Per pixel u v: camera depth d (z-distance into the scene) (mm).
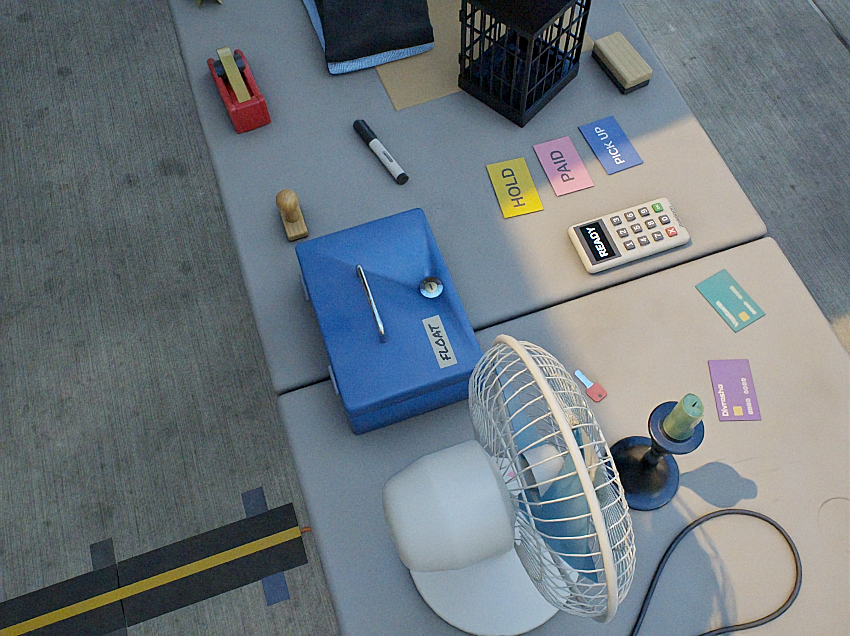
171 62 2321
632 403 1033
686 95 2228
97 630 1610
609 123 1243
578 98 1270
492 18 1225
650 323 1085
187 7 1380
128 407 1832
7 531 1708
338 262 1028
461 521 660
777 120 2181
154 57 2332
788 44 2309
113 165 2153
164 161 2156
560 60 1208
